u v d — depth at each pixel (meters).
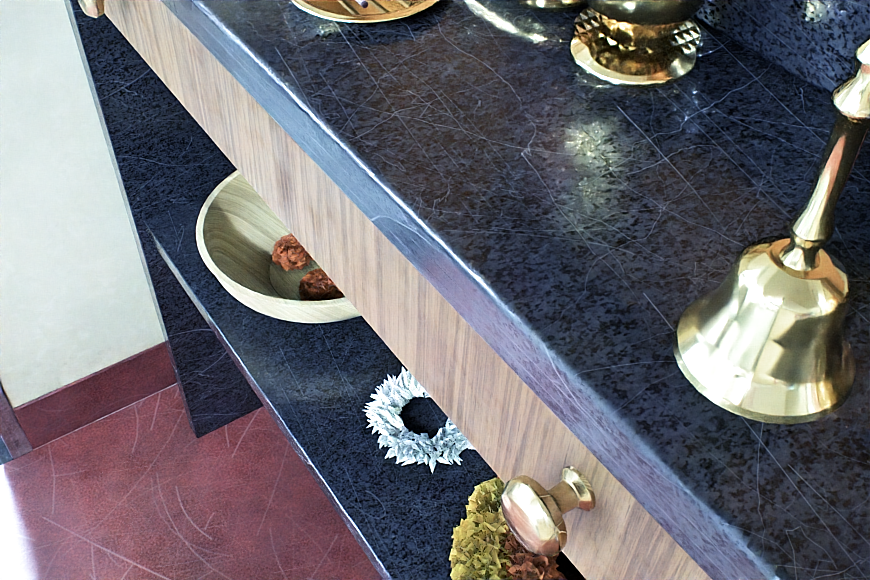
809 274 0.282
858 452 0.290
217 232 1.047
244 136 0.583
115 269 1.320
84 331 1.357
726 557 0.278
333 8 0.484
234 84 0.558
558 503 0.375
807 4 0.413
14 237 1.198
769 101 0.423
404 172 0.389
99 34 0.964
